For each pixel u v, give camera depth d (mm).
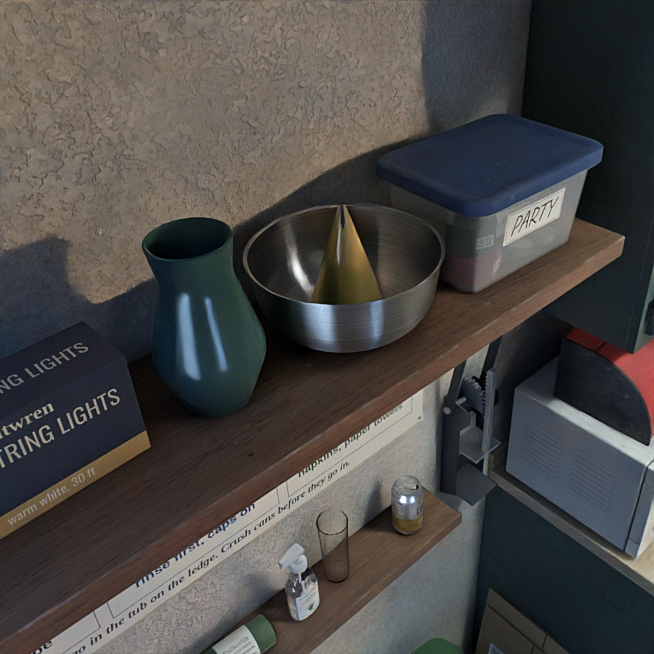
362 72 986
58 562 664
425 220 954
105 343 727
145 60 767
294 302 811
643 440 1460
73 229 789
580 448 1544
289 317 834
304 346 926
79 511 713
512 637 2011
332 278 892
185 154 847
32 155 726
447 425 1541
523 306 998
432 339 930
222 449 778
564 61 1176
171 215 868
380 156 1033
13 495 679
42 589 641
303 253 1016
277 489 1226
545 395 1600
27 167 727
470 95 1167
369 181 1085
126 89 766
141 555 672
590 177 1230
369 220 1010
